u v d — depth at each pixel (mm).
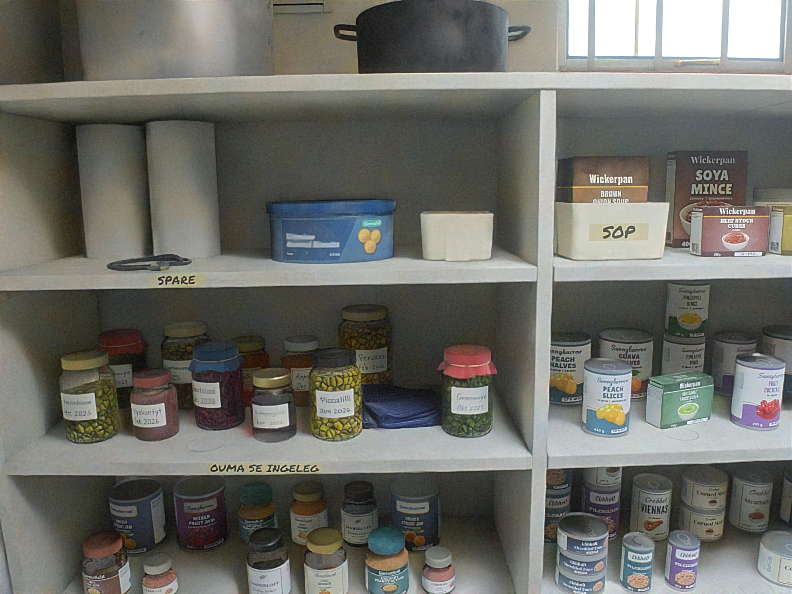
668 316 1140
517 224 993
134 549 1148
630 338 1119
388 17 870
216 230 1060
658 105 982
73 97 809
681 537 1041
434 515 1161
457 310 1234
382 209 946
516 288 1011
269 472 901
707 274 861
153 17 820
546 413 897
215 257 1038
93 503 1168
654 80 816
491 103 954
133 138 1036
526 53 1153
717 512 1161
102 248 1036
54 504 1031
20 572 930
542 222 850
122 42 828
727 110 1041
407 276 856
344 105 954
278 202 936
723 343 1131
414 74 811
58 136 1067
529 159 895
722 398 1128
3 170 909
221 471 900
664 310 1241
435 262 918
